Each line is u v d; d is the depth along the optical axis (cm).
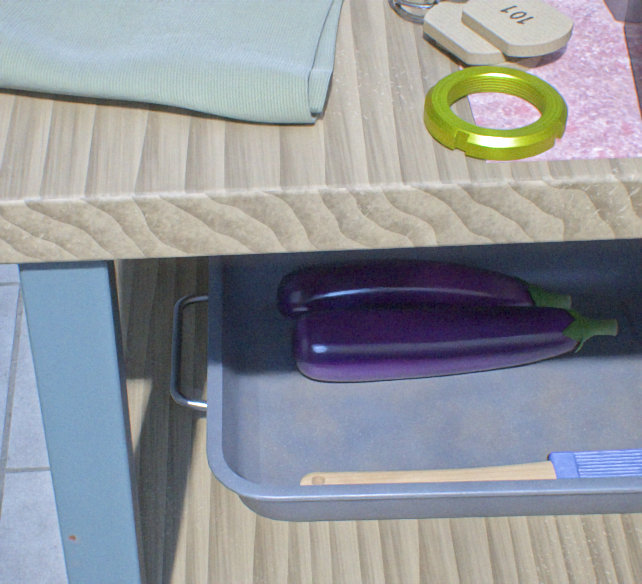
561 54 60.9
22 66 56.5
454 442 89.3
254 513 85.1
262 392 92.4
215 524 84.4
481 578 81.6
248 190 53.8
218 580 81.3
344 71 59.9
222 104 56.0
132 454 67.7
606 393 92.6
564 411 91.4
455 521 84.8
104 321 58.7
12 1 60.9
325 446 88.9
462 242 56.1
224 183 54.0
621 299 99.5
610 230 56.3
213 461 81.4
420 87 59.1
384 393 92.4
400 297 94.9
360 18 63.2
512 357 92.0
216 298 91.9
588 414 91.2
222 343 88.8
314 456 88.2
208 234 54.9
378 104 58.1
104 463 64.3
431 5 61.9
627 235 56.5
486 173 54.7
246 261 98.0
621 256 99.6
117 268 101.8
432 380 93.4
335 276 94.9
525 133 54.9
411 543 83.5
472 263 99.6
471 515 83.5
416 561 82.5
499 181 54.4
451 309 92.7
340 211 54.6
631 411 91.4
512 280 96.7
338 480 85.3
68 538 67.4
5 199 53.2
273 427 90.1
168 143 55.9
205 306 98.9
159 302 99.1
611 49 61.2
